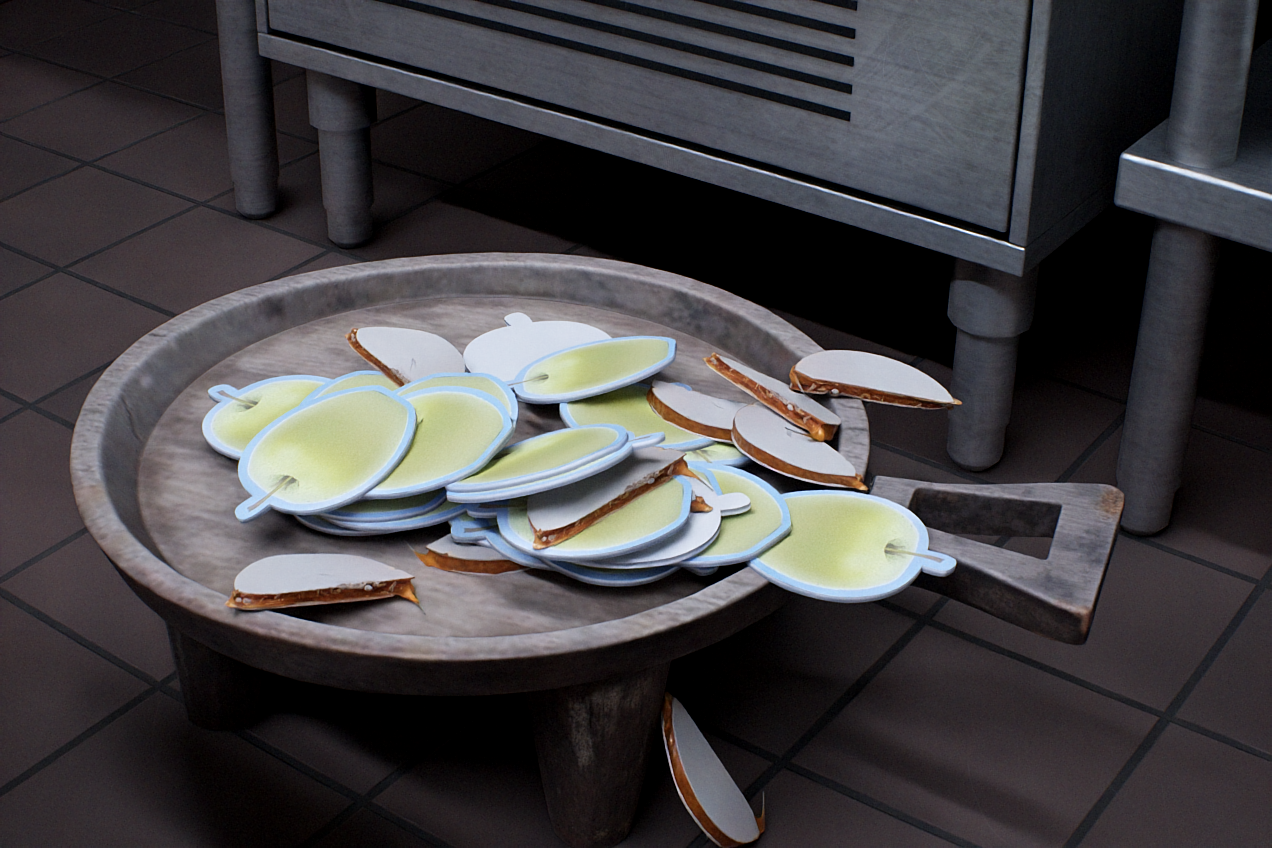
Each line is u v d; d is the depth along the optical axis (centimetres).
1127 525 119.6
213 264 152.6
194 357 108.2
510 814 97.7
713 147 123.4
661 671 89.8
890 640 110.8
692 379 107.8
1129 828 96.8
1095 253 156.1
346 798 98.5
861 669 108.5
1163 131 110.7
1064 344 142.3
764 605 89.1
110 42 199.3
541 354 109.5
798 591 86.8
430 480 90.5
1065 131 112.2
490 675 83.5
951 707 105.5
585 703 88.6
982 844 95.9
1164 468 116.6
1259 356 141.2
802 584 86.9
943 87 111.1
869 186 117.3
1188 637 111.0
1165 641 110.7
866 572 87.8
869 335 143.1
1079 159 115.6
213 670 99.4
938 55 110.4
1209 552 118.7
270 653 84.6
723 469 95.2
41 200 163.6
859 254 155.1
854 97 115.2
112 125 178.7
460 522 92.2
